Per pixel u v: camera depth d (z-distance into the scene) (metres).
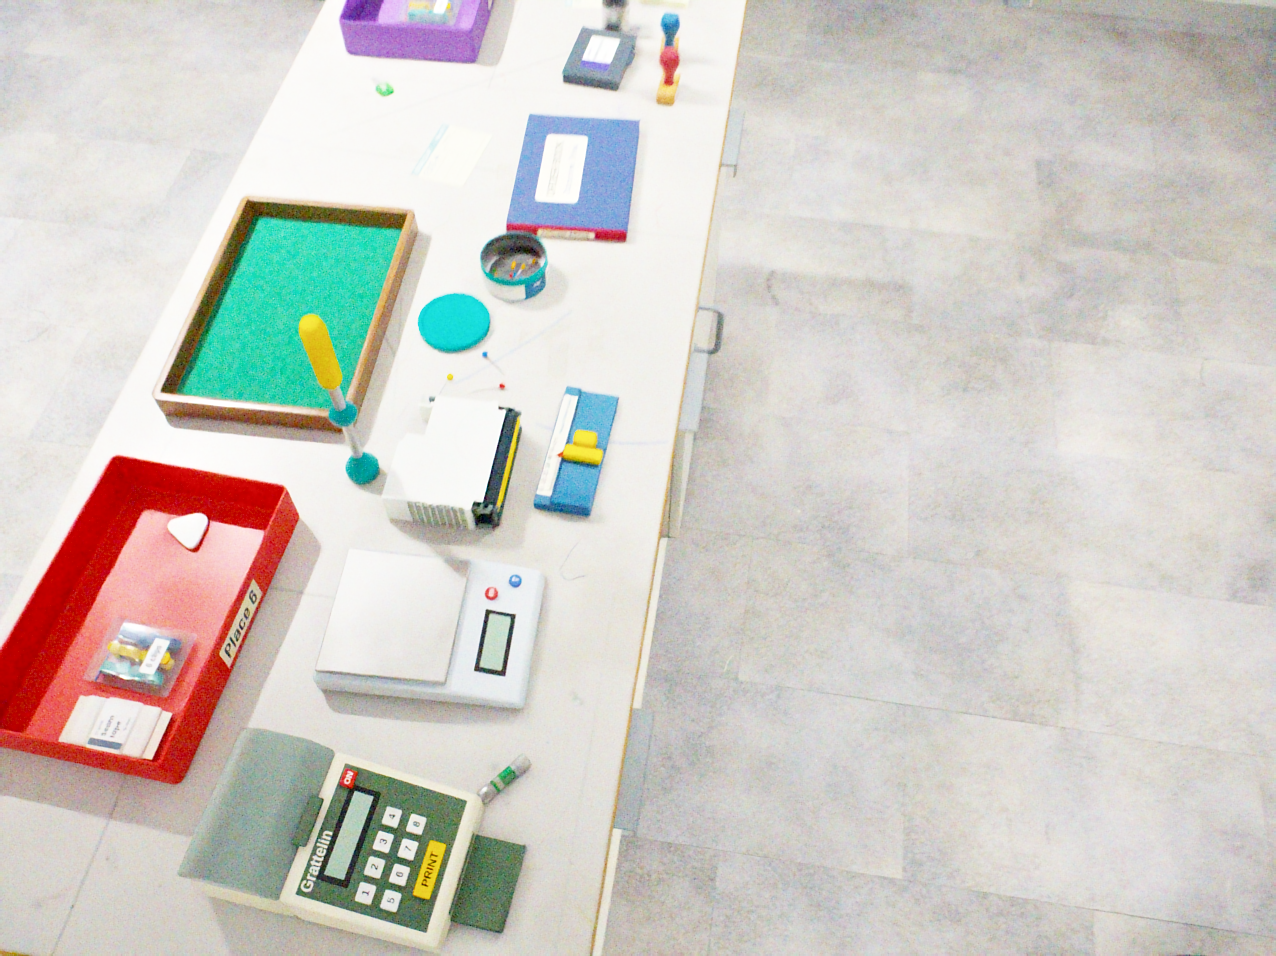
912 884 1.795
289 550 1.106
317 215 1.354
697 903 1.777
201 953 0.895
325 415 1.161
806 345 2.435
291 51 3.012
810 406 2.340
